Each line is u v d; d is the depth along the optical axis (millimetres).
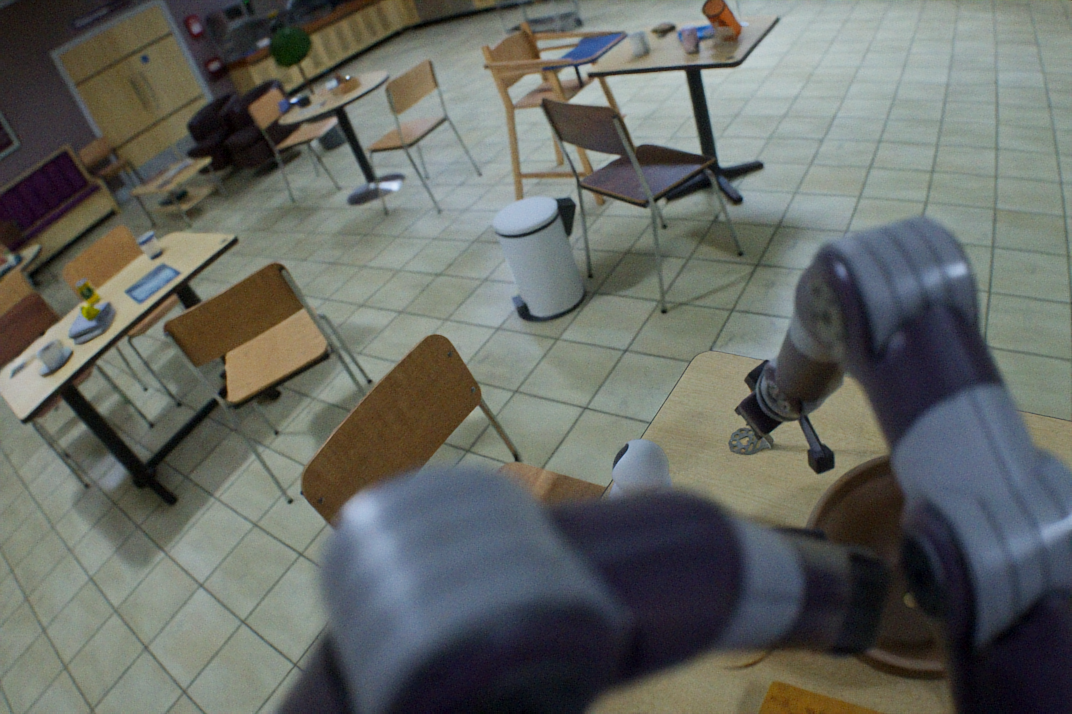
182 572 2158
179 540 2298
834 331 375
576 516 227
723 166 3292
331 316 3277
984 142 2789
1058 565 257
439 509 204
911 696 626
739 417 1034
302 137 4676
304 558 2061
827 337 392
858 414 960
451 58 7385
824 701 627
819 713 619
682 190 3144
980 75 3373
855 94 3574
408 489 212
